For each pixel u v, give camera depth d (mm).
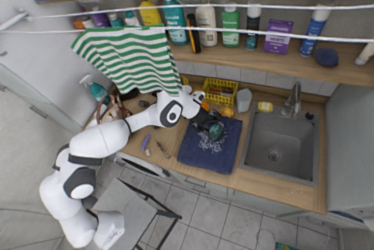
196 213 1598
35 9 801
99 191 1886
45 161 1390
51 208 560
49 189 534
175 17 725
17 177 1214
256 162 1053
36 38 830
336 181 679
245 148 924
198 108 764
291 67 648
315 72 615
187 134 977
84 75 1150
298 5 631
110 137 564
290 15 671
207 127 975
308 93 958
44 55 882
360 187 539
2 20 710
